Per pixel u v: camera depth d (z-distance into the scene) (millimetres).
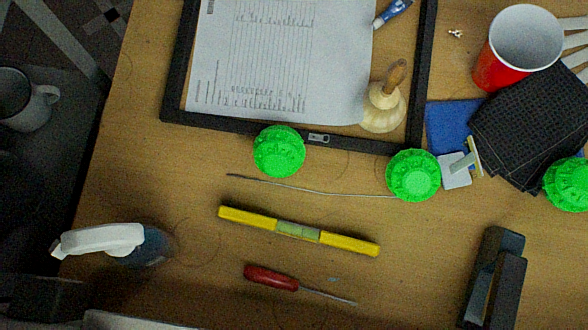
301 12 818
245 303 716
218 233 739
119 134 773
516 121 751
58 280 614
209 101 784
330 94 787
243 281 723
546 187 716
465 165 681
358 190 753
